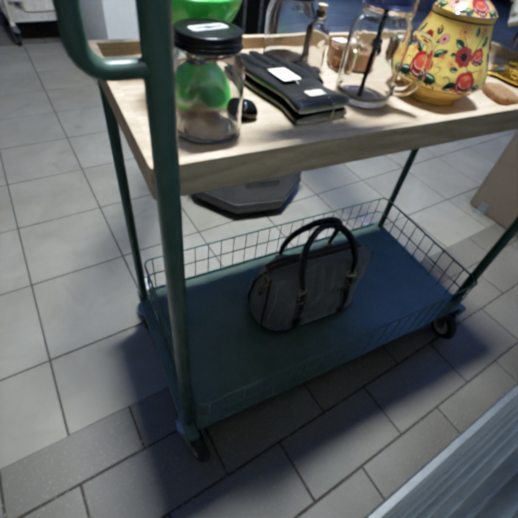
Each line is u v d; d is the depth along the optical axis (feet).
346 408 3.346
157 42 0.826
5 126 6.051
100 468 2.806
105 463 2.833
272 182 4.693
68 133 6.100
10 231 4.420
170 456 2.917
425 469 2.863
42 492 2.660
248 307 3.388
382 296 3.655
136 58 0.861
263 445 3.050
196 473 2.854
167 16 0.802
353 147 1.507
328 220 2.770
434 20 1.761
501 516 0.984
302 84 1.718
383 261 4.008
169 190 1.126
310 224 2.755
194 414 2.668
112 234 4.579
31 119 6.294
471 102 2.054
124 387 3.261
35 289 3.880
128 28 6.364
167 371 2.891
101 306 3.823
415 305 3.619
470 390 3.603
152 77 0.881
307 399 3.367
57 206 4.820
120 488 2.730
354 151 1.527
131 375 3.345
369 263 3.963
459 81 1.784
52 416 3.029
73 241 4.417
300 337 3.223
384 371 3.653
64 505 2.623
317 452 3.056
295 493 2.831
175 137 1.020
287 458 3.000
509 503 1.017
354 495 2.864
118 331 3.643
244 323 3.262
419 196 5.906
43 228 4.515
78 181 5.234
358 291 3.667
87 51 0.793
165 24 0.809
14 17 8.389
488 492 1.255
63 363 3.353
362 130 1.491
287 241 2.882
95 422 3.035
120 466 2.830
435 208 5.718
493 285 4.675
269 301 2.886
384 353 3.796
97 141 6.023
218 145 1.424
